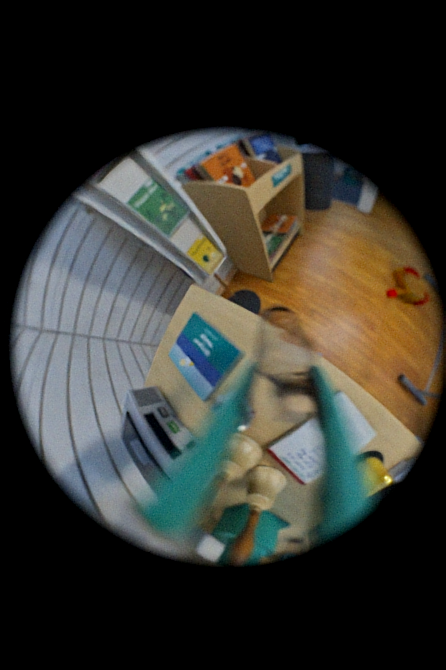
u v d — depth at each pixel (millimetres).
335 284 772
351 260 685
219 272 1060
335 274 769
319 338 824
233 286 1217
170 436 189
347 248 693
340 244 725
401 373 439
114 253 392
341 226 694
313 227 849
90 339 497
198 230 363
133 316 698
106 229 285
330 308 793
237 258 964
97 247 306
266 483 126
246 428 170
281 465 136
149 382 316
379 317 577
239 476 123
